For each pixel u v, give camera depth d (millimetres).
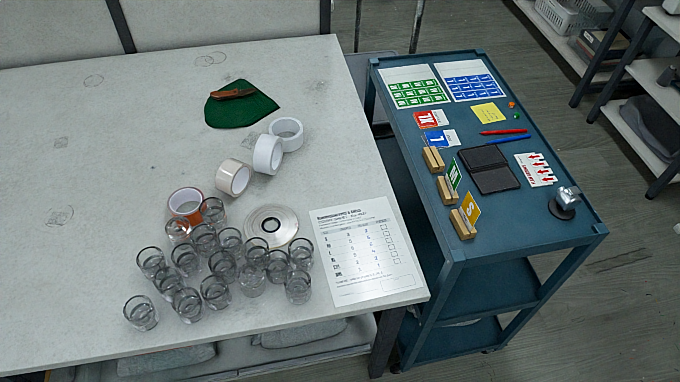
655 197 2224
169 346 936
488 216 1019
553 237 988
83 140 1293
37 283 1001
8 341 913
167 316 966
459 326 1588
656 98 2079
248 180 1193
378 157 1288
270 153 1151
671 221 2130
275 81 1492
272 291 1013
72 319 951
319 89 1473
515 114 1230
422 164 1113
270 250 1081
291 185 1211
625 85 2591
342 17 3192
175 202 1131
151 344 926
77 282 1007
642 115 2410
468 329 1582
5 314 950
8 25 1405
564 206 993
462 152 1125
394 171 1563
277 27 1636
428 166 1105
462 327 1586
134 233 1097
